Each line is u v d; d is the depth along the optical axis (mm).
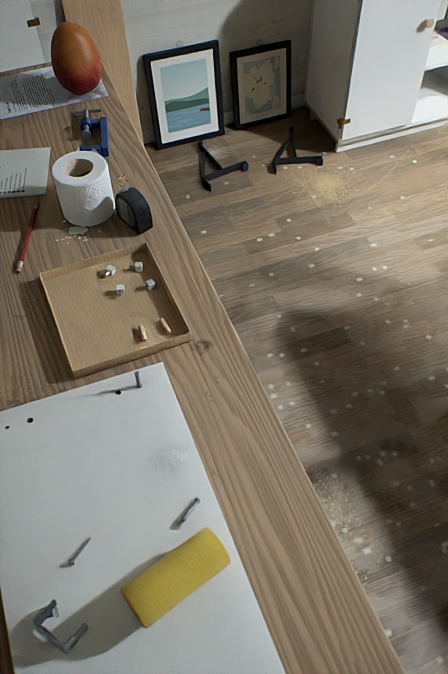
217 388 980
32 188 1265
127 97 2356
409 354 1953
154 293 1093
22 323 1063
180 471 879
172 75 2403
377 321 2032
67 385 988
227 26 2370
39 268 1138
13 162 1315
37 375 1000
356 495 1683
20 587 789
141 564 804
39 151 1335
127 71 2297
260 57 2486
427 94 2643
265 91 2582
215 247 2241
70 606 775
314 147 2570
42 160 1317
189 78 2432
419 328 2012
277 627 774
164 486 866
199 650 743
